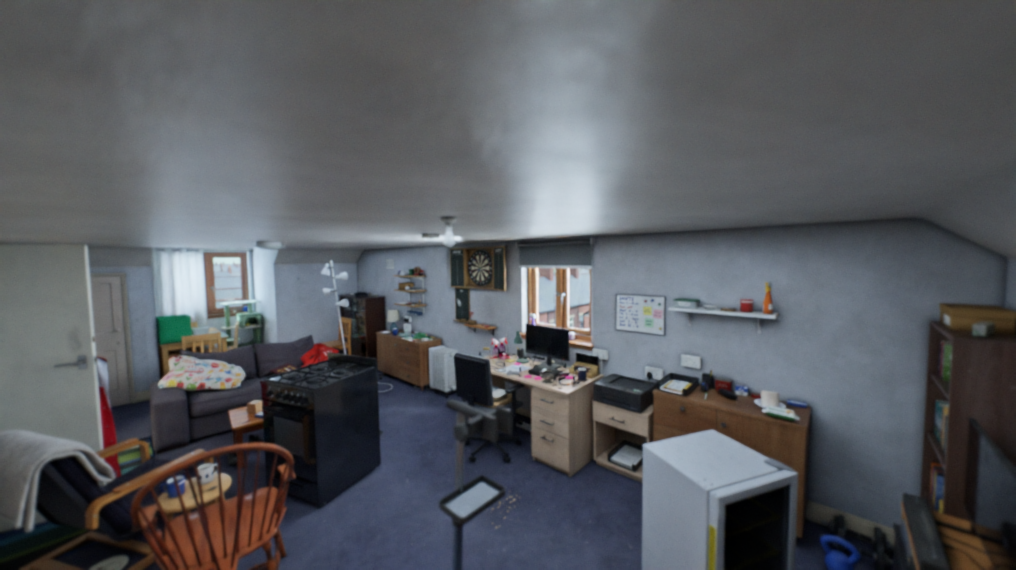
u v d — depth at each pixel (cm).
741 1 30.5
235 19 31.9
